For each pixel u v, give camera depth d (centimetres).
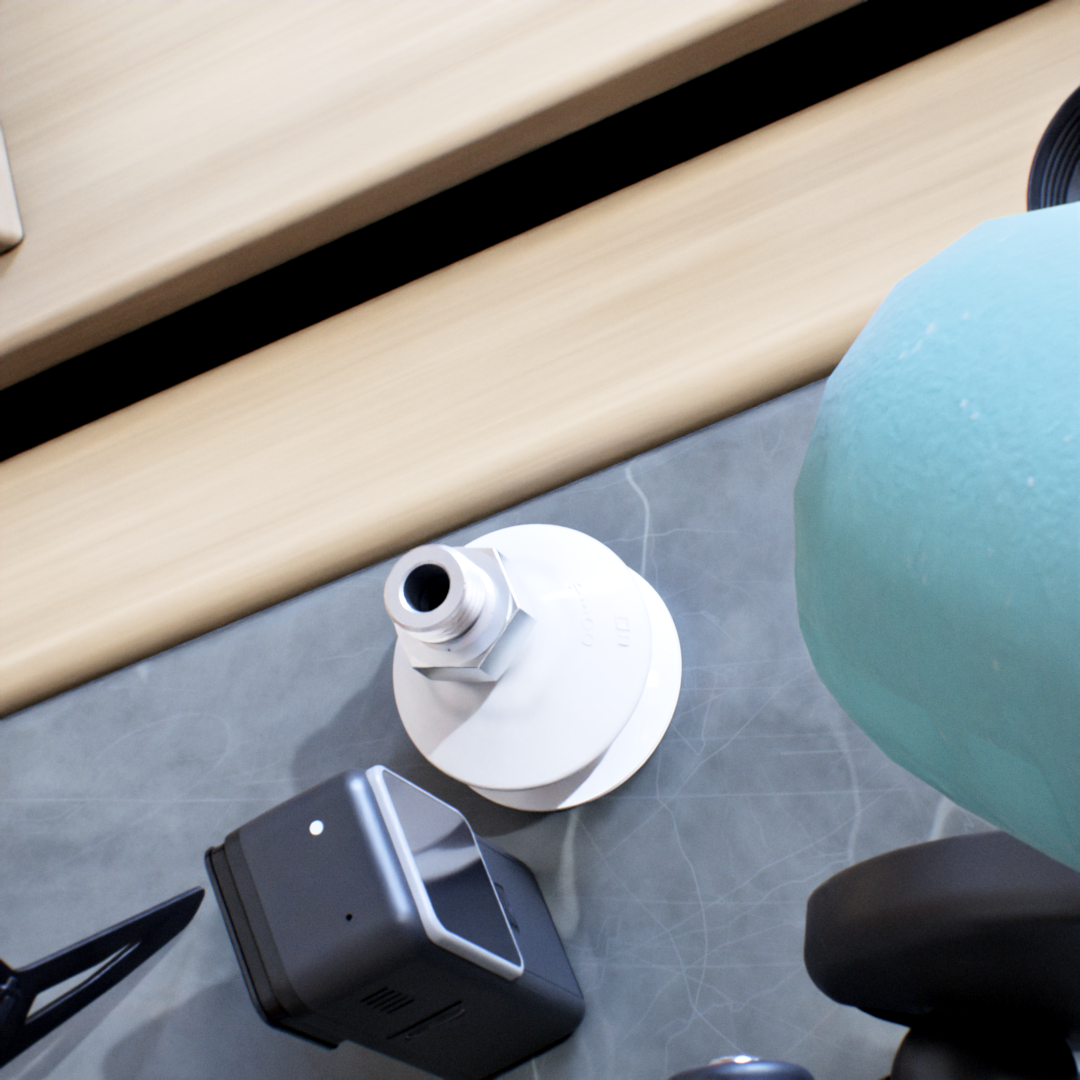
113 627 48.9
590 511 46.1
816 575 9.5
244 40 49.8
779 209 46.6
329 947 38.6
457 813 41.8
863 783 43.0
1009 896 26.4
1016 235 9.4
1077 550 8.4
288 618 47.6
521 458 47.0
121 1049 46.2
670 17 46.8
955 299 9.2
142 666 48.5
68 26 51.4
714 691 44.4
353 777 39.4
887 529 9.1
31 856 48.0
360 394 48.5
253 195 48.7
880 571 9.1
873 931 28.0
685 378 46.3
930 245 45.4
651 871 43.8
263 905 39.2
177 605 48.6
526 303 47.8
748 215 46.8
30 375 50.7
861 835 42.8
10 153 51.0
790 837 43.2
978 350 9.0
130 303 49.5
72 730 48.4
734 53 47.3
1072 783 8.5
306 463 48.4
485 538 45.0
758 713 44.0
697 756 44.1
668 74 47.4
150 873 47.0
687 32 46.7
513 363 47.6
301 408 48.8
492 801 45.2
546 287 47.8
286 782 46.6
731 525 45.1
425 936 38.5
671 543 45.4
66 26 51.4
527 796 44.7
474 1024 41.4
